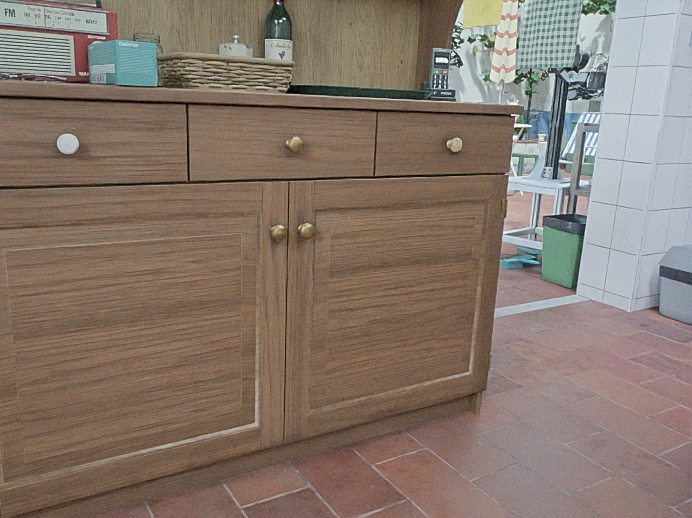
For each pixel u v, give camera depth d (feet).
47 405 3.875
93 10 4.078
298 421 4.891
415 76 6.353
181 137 3.915
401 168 4.840
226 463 4.829
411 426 5.772
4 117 3.399
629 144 9.126
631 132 9.082
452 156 5.074
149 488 4.540
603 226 9.626
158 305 4.094
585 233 9.912
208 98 3.900
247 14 5.328
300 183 4.419
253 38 5.402
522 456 5.354
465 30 27.499
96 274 3.845
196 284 4.196
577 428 5.868
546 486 4.942
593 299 9.903
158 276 4.049
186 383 4.326
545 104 31.065
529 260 11.534
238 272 4.335
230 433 4.602
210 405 4.463
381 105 4.561
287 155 4.318
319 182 4.497
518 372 7.058
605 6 27.720
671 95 8.673
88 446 4.070
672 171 9.098
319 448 5.269
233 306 4.376
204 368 4.371
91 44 3.965
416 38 6.255
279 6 5.223
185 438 4.446
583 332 8.429
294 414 4.856
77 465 4.084
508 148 5.372
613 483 5.021
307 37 5.656
